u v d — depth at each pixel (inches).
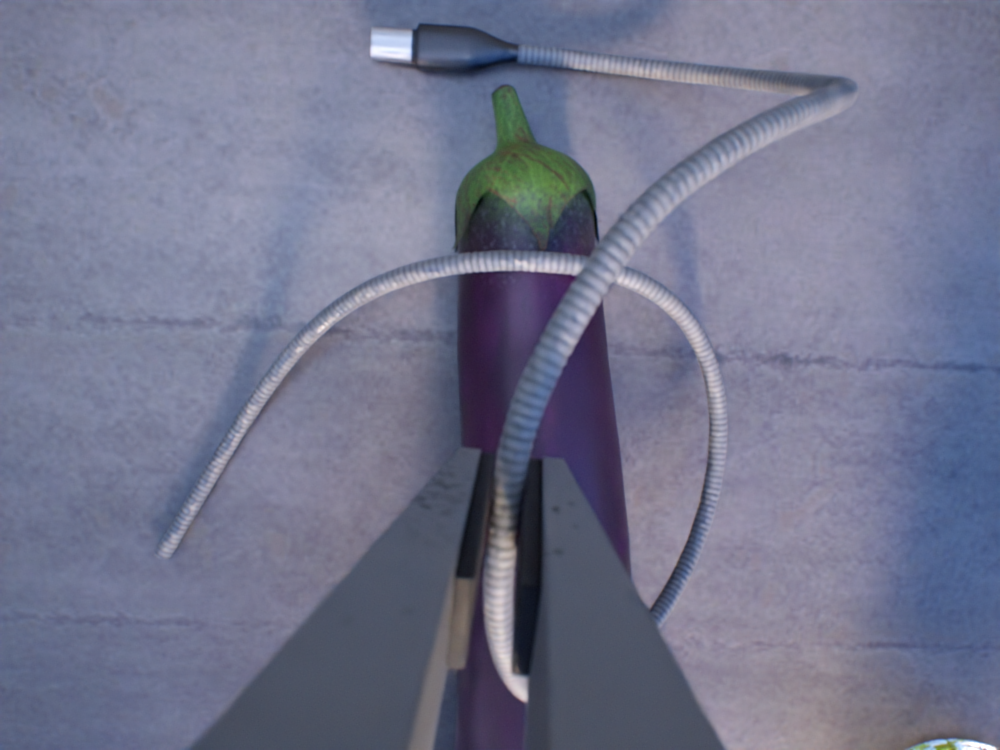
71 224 7.10
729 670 7.86
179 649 7.65
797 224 7.31
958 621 7.87
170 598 7.58
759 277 7.36
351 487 7.50
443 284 7.28
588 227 6.25
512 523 3.64
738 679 7.88
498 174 5.99
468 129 7.11
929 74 7.17
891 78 7.17
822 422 7.56
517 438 3.51
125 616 7.59
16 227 7.09
